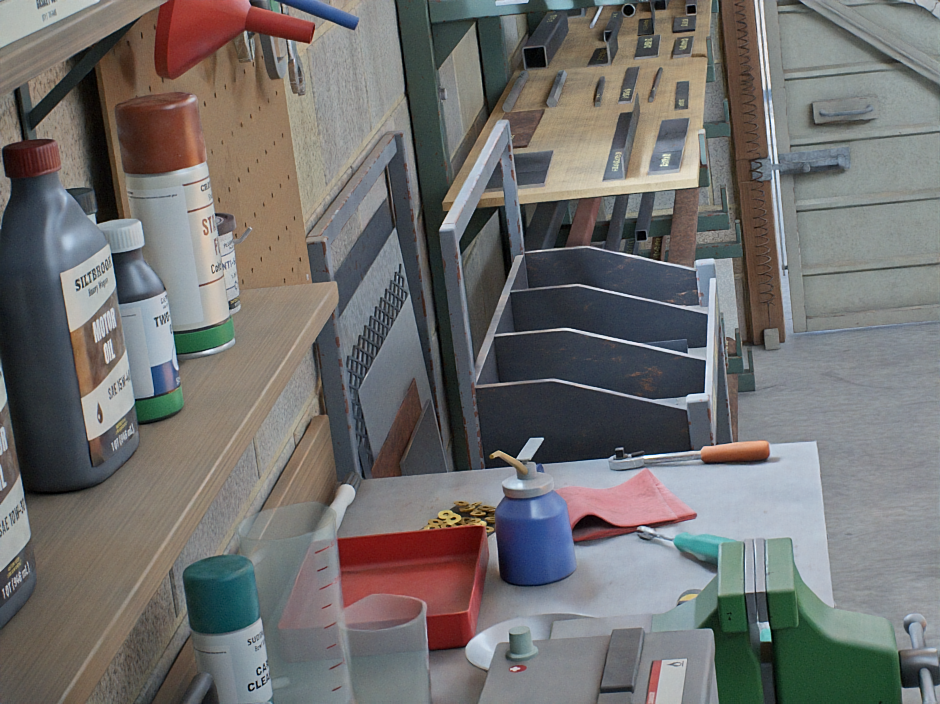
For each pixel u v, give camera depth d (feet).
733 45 21.187
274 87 9.155
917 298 21.940
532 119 14.610
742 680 6.649
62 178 6.659
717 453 9.466
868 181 21.704
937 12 21.195
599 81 15.646
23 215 5.017
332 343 9.835
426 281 13.102
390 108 12.509
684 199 16.764
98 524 4.850
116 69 6.975
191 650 7.381
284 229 9.098
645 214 16.430
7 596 4.328
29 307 4.965
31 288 4.955
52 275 4.962
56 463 5.045
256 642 7.037
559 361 10.639
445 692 7.588
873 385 20.240
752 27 21.139
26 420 5.031
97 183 6.996
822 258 21.901
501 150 11.639
